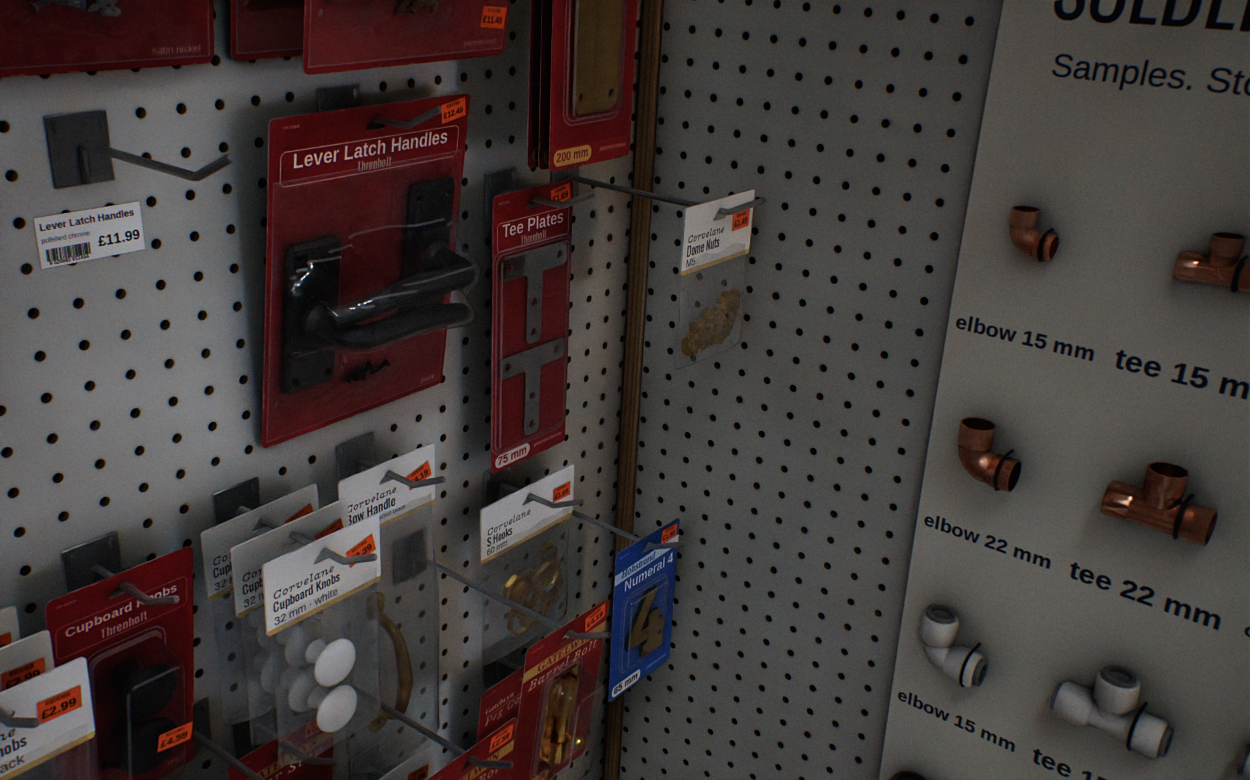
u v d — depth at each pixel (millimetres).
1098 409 850
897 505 985
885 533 1000
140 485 756
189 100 711
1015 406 886
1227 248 757
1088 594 893
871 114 906
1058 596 908
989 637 953
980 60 847
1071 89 804
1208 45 750
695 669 1178
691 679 1185
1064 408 865
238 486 813
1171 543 846
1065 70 803
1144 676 885
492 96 899
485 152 909
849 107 916
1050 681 932
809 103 935
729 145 990
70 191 671
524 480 1056
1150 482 819
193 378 764
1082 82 798
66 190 670
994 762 983
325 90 780
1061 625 913
